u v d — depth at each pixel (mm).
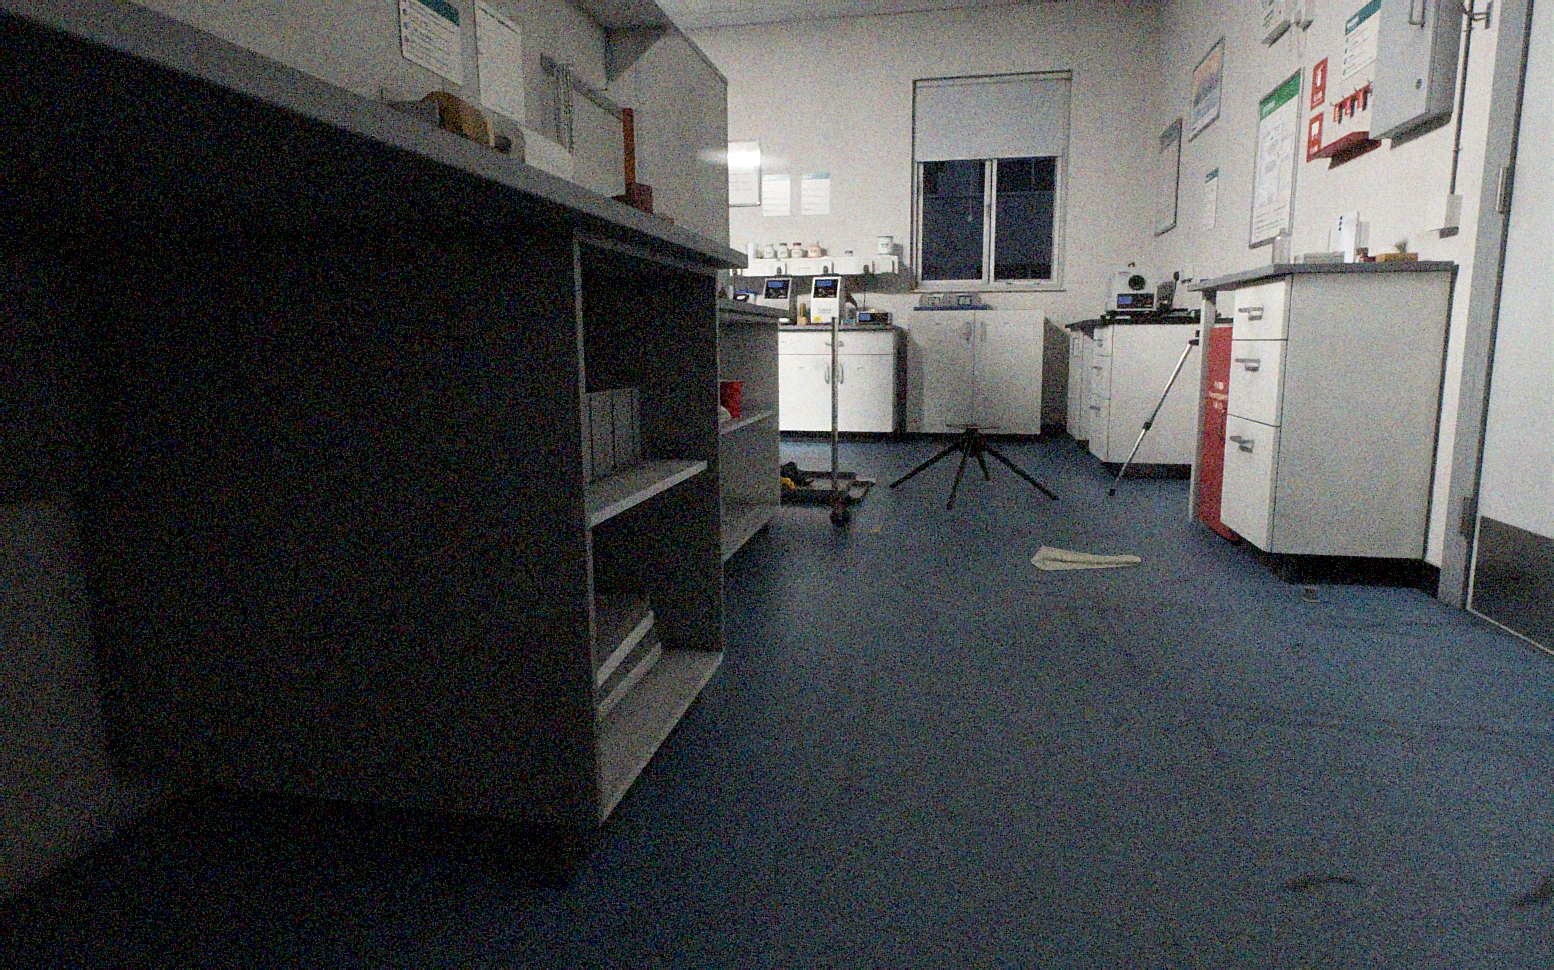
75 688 1078
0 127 482
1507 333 1911
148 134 500
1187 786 1253
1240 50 3789
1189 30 4652
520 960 904
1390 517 2218
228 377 1004
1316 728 1439
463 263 927
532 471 947
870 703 1542
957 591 2229
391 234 938
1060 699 1557
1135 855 1086
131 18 362
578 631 965
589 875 1047
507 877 1044
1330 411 2208
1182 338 3848
